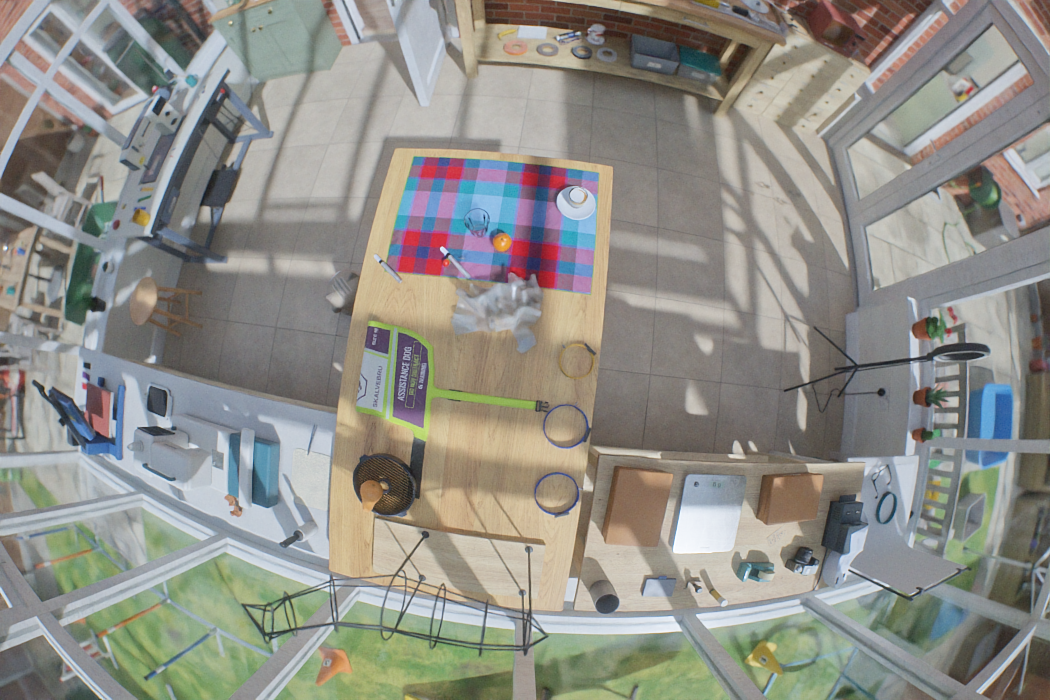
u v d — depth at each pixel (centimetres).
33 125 143.8
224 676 171.1
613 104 228.4
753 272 213.9
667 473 106.2
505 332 116.8
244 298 209.6
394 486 107.3
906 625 176.0
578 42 213.9
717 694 176.9
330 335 207.0
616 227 216.1
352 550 107.6
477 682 180.5
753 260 215.0
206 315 208.1
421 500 110.2
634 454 176.8
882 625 178.3
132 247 162.4
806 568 100.6
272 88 233.0
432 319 117.1
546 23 216.8
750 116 230.7
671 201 219.0
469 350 116.1
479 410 113.9
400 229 120.8
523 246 120.2
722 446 200.7
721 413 203.1
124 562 180.2
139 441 90.2
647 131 225.7
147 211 138.4
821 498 111.9
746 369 206.3
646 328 208.8
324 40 210.0
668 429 201.9
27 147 148.6
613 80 231.6
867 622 180.0
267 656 177.1
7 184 135.0
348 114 227.0
